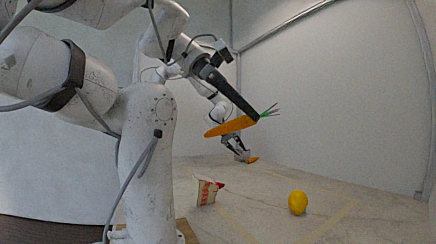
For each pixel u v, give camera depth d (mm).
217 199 519
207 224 372
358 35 501
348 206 385
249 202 495
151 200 224
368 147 501
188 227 340
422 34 235
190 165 950
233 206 470
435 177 207
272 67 1029
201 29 1520
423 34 232
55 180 947
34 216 780
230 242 302
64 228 884
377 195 399
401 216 238
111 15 205
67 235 819
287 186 613
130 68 1252
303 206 384
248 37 1387
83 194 1068
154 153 228
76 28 989
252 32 1328
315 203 446
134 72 1006
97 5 175
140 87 219
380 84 447
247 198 525
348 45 556
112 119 238
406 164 344
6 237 412
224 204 484
